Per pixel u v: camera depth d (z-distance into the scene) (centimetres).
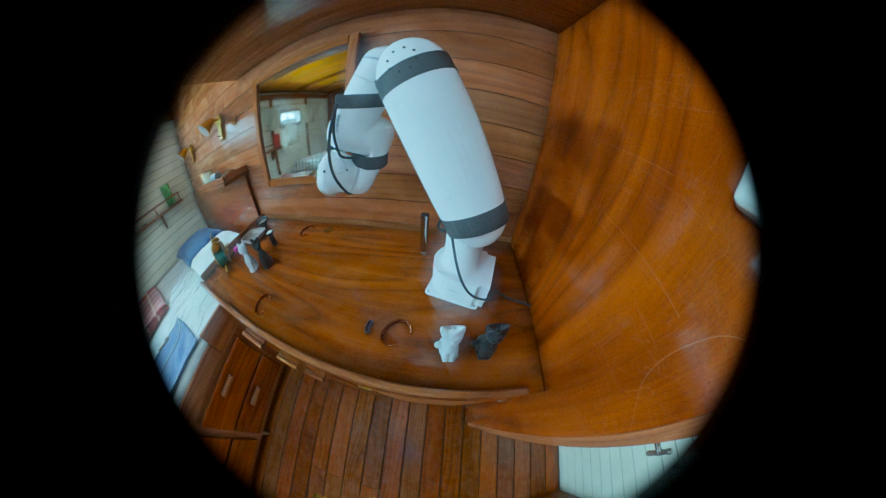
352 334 31.2
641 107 8.6
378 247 53.2
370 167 29.1
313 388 69.9
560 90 26.0
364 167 28.9
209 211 53.6
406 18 18.5
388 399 78.2
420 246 51.3
